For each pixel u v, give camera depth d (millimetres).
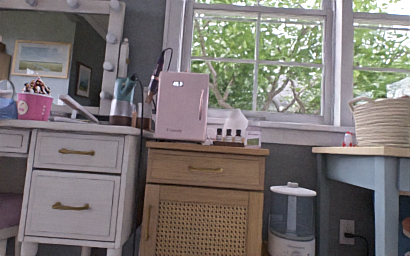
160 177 837
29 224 759
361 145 874
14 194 1058
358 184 898
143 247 821
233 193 832
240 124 1029
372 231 1203
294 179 1230
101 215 756
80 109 894
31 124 766
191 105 886
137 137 859
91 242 754
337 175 1045
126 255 1210
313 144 1227
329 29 1376
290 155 1241
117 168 770
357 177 907
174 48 1285
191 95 890
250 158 841
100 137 780
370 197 1217
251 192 831
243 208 834
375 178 778
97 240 761
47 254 1216
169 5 1302
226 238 826
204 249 824
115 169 770
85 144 776
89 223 754
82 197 761
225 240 826
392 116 758
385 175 740
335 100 1314
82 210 758
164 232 831
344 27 1300
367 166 855
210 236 828
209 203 837
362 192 1220
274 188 995
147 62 1294
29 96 801
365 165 866
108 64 1173
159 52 1298
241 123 1031
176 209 837
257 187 833
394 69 1360
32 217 758
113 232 754
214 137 1237
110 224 756
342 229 1200
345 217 1211
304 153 1241
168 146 837
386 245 724
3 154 799
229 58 1378
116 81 1056
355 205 1215
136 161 867
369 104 827
